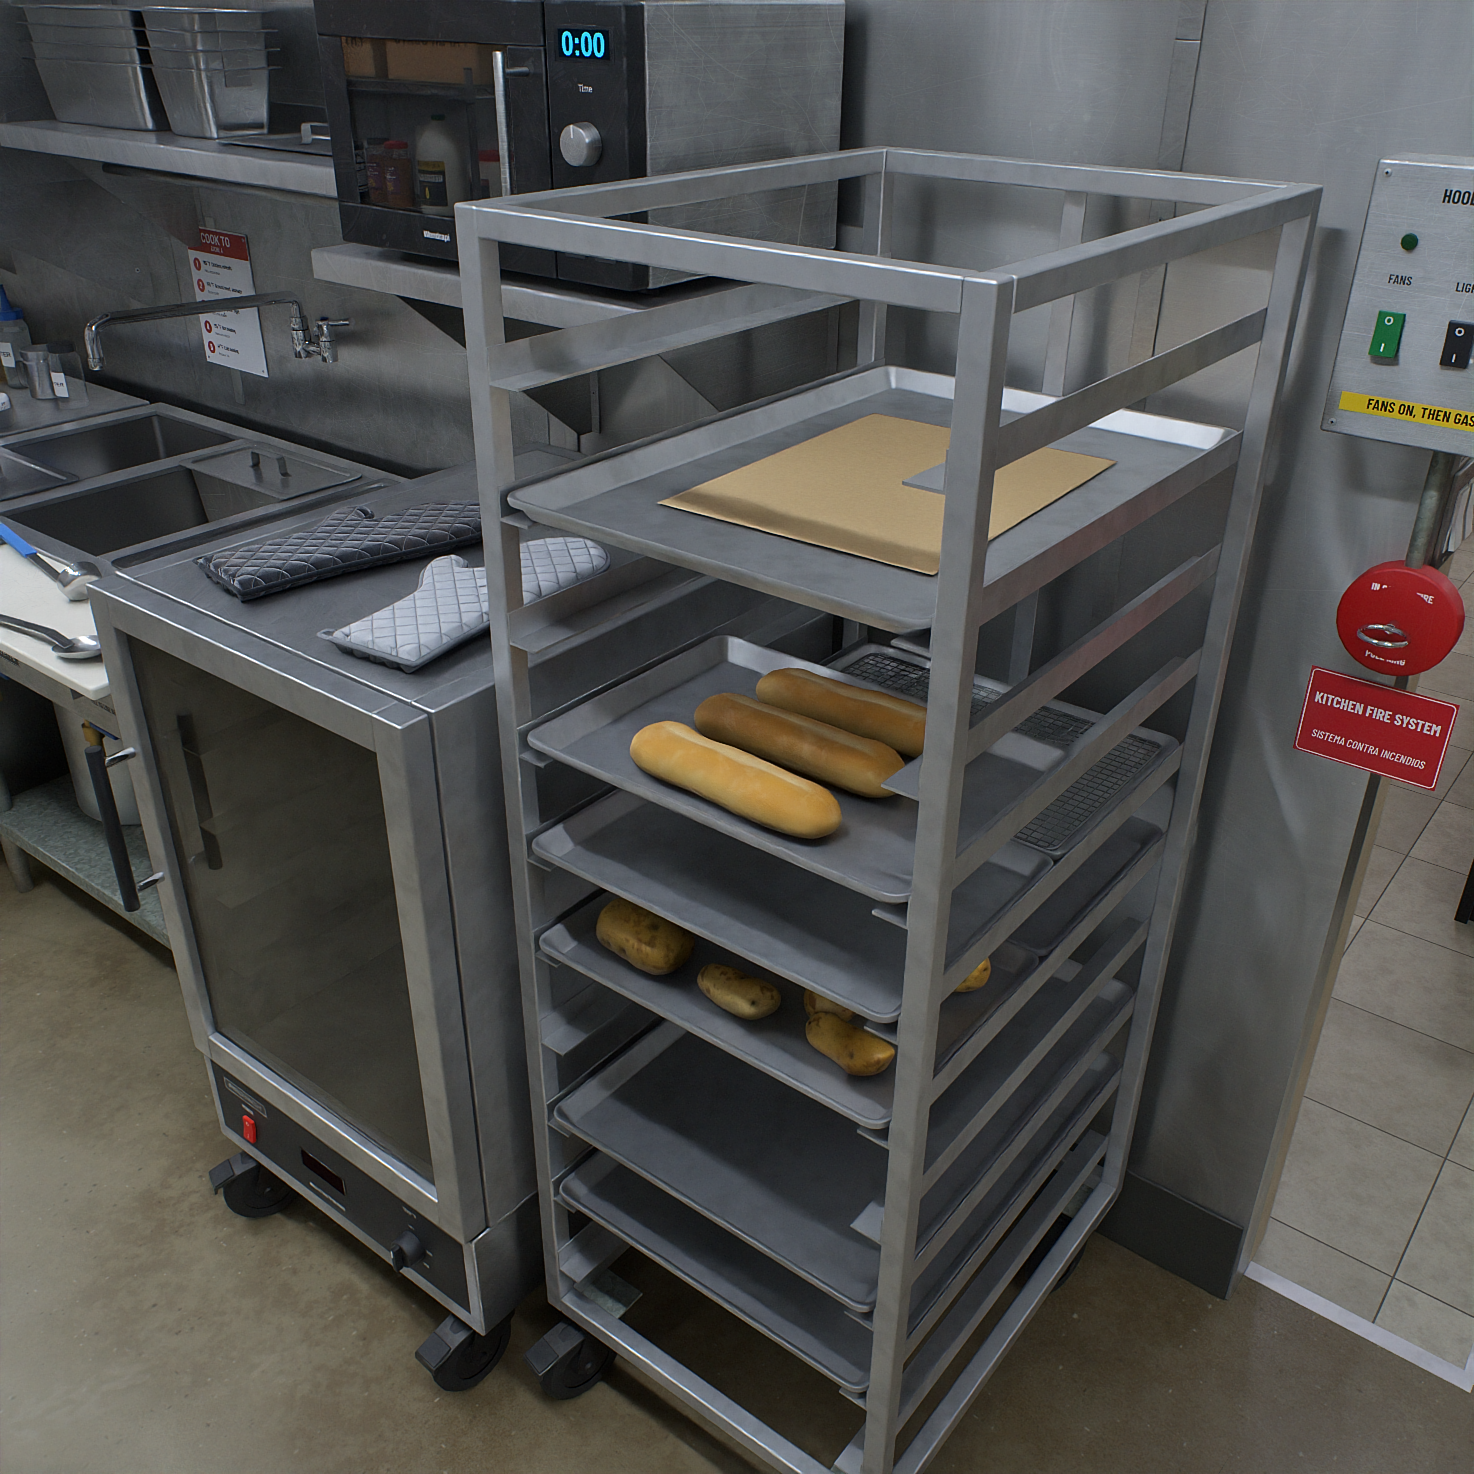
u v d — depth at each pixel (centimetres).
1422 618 145.6
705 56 144.6
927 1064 121.8
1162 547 164.5
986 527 98.2
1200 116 143.7
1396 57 131.0
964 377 92.6
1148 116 146.9
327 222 236.1
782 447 148.2
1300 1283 205.6
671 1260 162.8
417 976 150.0
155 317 220.8
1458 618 144.3
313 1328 196.7
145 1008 257.0
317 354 241.5
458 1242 171.4
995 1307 201.2
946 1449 181.6
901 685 183.4
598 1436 182.6
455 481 198.2
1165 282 152.4
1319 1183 222.9
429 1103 159.8
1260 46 137.8
